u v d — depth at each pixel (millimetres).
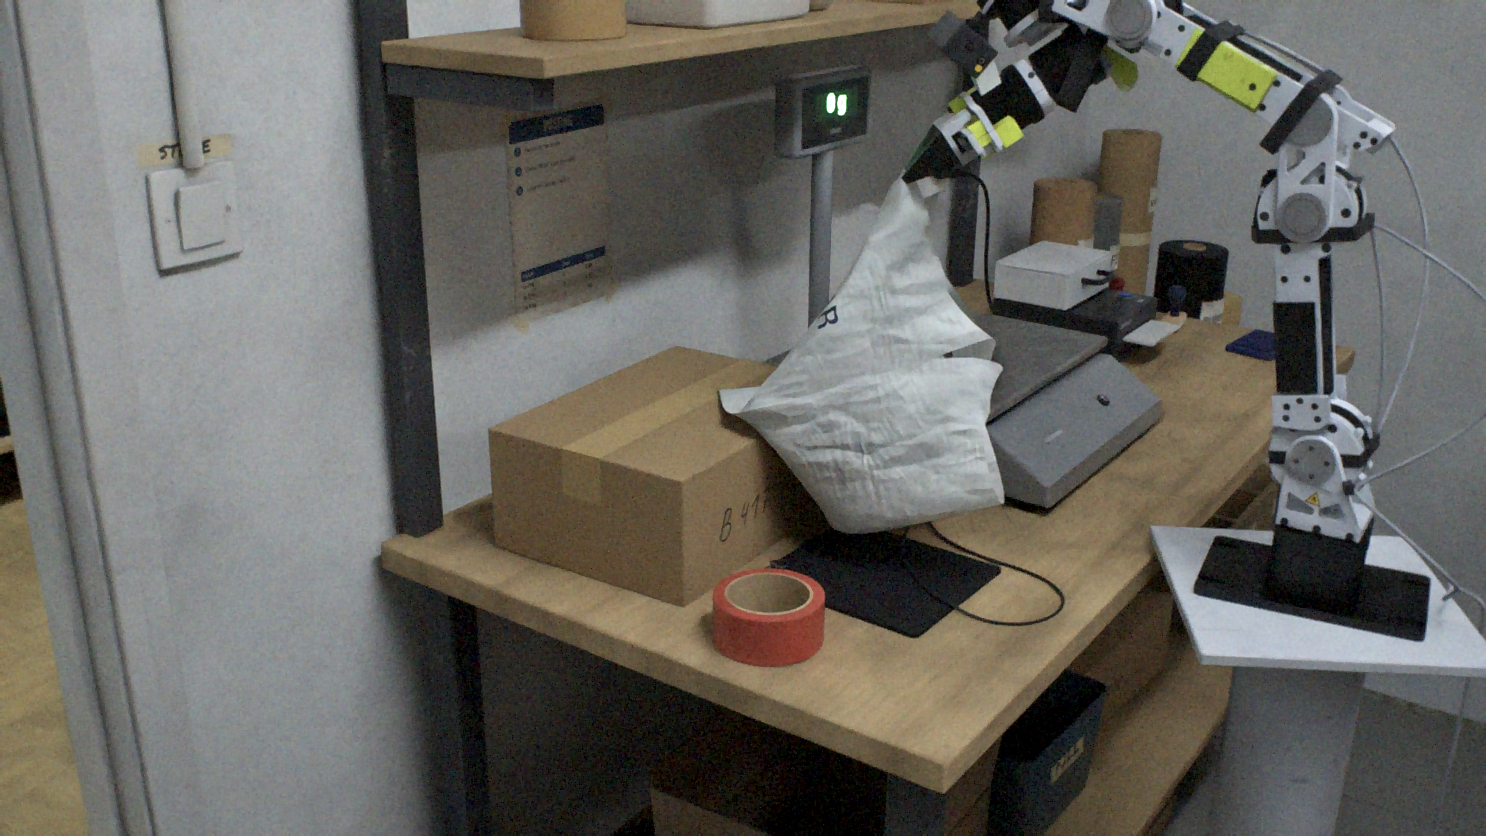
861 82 1813
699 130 1821
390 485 1509
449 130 1470
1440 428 2637
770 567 1428
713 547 1387
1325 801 1377
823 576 1418
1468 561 2675
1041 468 1567
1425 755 2652
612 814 1994
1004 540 1511
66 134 1116
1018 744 2078
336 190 1366
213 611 1352
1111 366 1820
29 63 1083
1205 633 1276
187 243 1229
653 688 2011
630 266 1765
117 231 1185
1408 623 1274
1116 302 2114
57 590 1275
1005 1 1324
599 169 1675
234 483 1341
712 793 1693
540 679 1794
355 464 1462
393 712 1586
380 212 1383
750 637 1253
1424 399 2640
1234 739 1399
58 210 1127
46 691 2815
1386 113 2536
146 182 1195
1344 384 1314
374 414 1469
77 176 1131
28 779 2534
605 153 1677
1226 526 2566
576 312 1699
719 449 1388
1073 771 1940
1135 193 2689
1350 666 1233
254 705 1418
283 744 1461
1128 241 2722
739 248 1953
